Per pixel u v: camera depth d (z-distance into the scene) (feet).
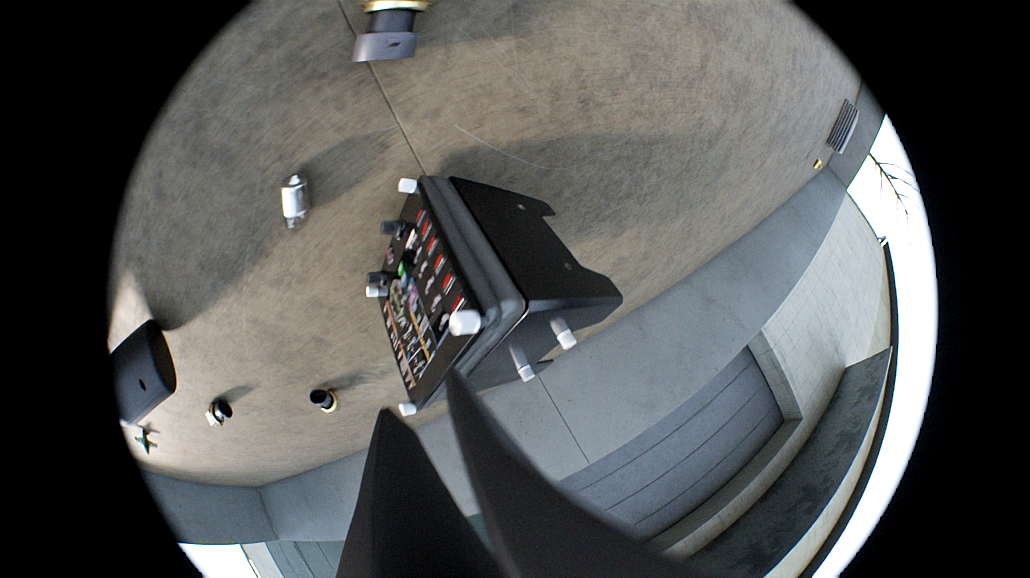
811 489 3.027
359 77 0.223
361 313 0.663
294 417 0.924
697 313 2.169
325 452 1.662
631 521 7.064
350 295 0.588
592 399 2.056
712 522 5.325
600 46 0.312
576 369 2.169
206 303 0.295
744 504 5.230
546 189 0.626
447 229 0.355
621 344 2.187
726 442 7.470
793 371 6.601
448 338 0.344
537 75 0.348
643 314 2.252
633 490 7.597
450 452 2.036
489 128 0.417
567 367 2.186
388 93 0.273
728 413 7.922
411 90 0.288
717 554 4.067
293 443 1.184
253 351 0.498
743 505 5.226
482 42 0.257
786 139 0.877
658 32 0.281
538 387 2.158
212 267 0.266
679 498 7.023
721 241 1.985
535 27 0.254
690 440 7.898
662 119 0.539
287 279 0.432
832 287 7.184
